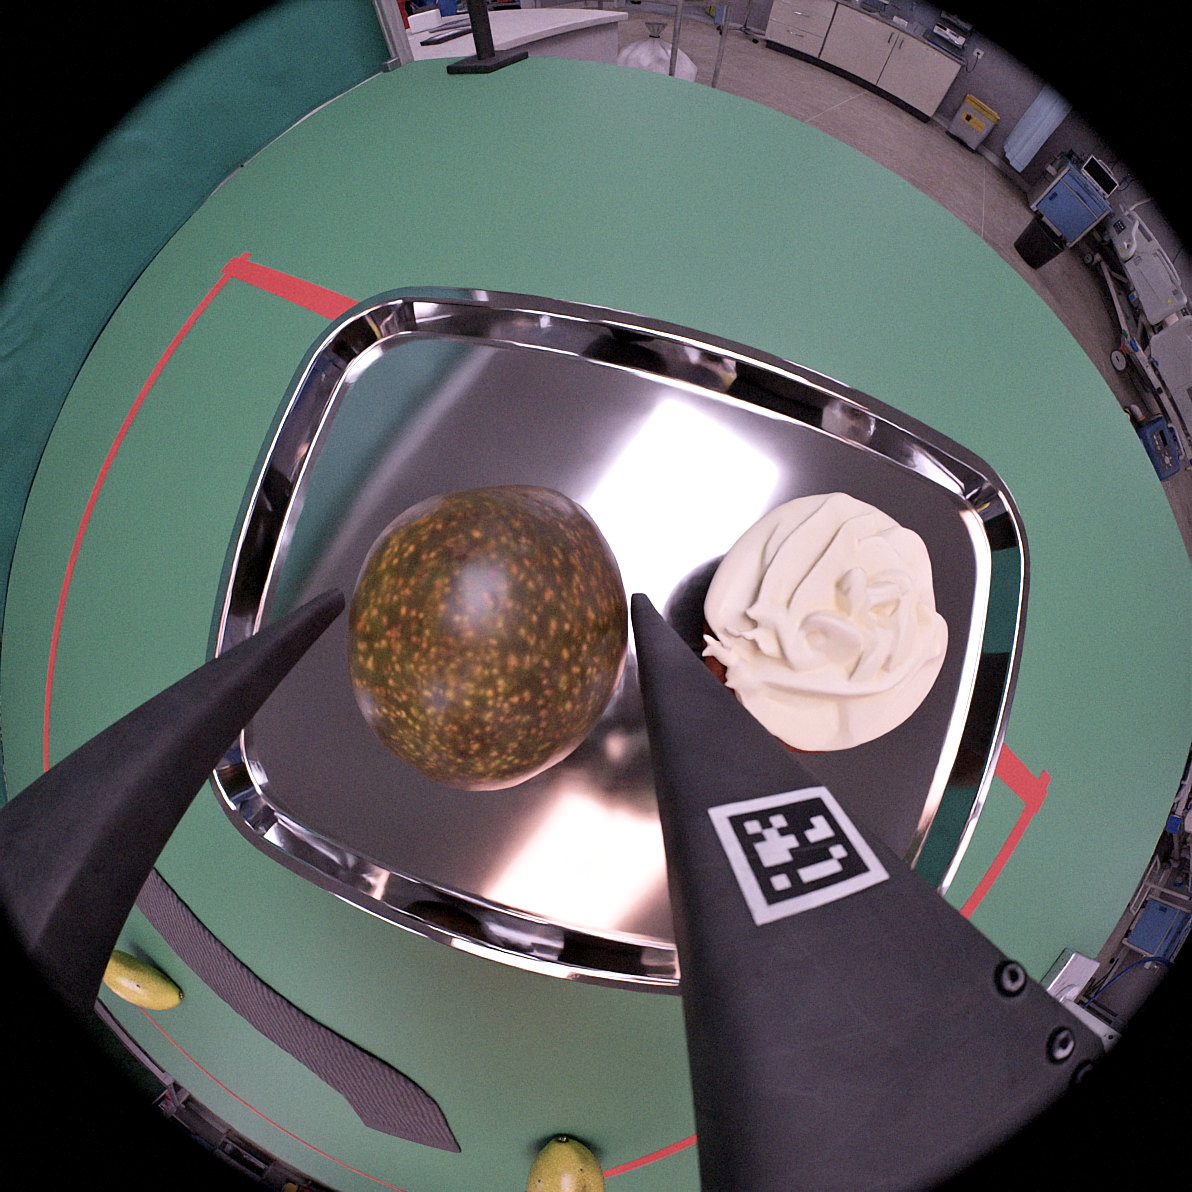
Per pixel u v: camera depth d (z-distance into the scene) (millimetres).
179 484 162
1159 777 145
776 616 100
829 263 171
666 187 175
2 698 146
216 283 174
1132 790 146
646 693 70
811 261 171
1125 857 140
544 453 161
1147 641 156
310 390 152
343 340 154
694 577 157
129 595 157
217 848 147
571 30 398
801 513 109
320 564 158
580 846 150
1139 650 155
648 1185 120
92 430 167
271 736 152
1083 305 1164
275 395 165
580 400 162
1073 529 161
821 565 98
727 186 175
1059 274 1178
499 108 185
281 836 138
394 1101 128
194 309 172
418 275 169
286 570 157
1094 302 1181
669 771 51
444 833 150
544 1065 139
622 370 163
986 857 148
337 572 157
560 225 171
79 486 163
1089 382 171
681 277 168
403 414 162
